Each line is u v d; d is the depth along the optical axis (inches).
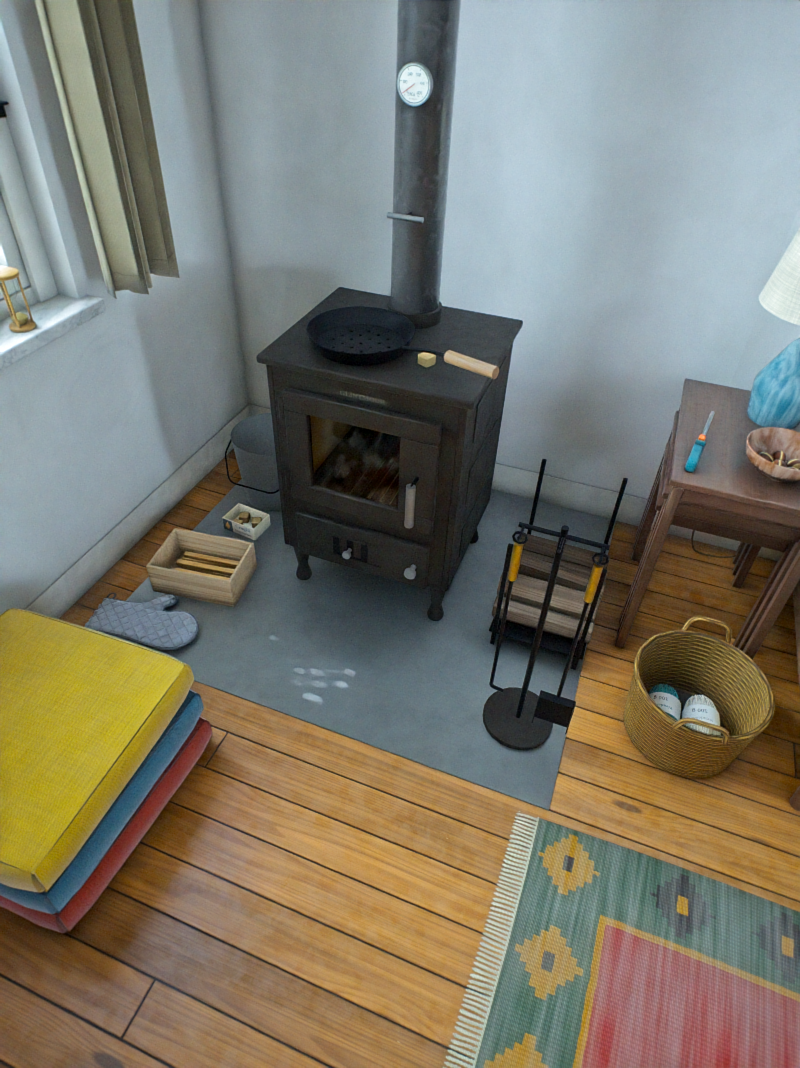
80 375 68.23
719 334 71.09
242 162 78.58
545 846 56.93
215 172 79.64
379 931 51.87
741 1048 46.88
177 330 80.66
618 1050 46.60
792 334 68.58
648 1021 47.90
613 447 83.36
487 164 69.31
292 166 76.74
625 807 59.86
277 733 64.38
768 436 61.74
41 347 60.53
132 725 52.08
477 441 64.83
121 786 50.11
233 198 81.70
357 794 60.06
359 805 59.30
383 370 59.22
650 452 81.98
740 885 55.17
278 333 91.13
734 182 62.67
